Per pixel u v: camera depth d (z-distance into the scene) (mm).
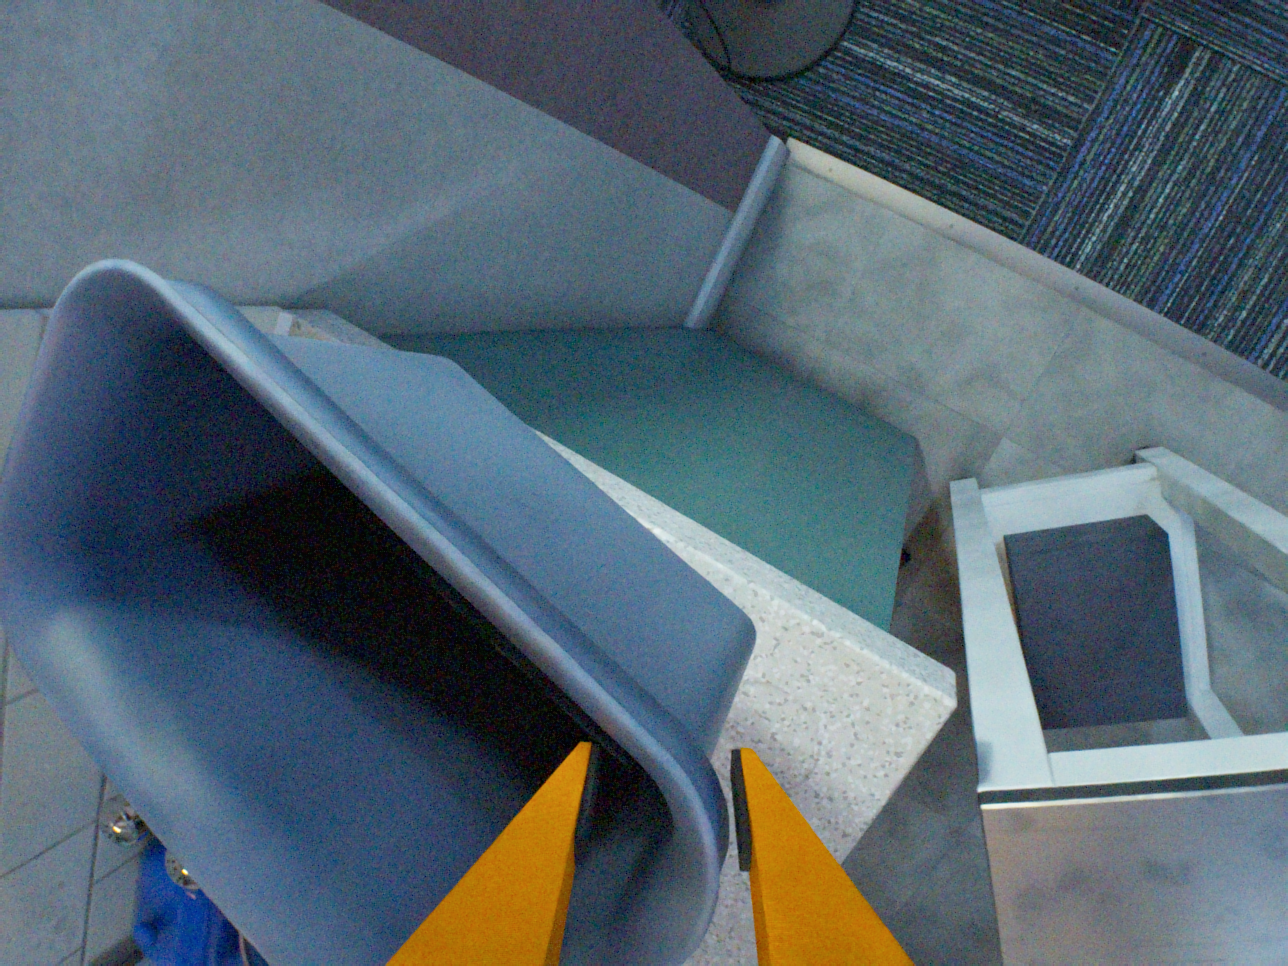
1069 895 377
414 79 435
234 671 237
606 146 682
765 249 1218
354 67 392
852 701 370
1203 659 1002
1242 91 959
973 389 1160
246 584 266
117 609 230
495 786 260
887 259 1161
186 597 248
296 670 250
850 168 1150
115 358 194
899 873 1365
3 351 294
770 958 110
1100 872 370
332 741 238
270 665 245
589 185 693
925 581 1244
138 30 283
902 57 1094
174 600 244
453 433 244
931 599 1247
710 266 1154
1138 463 1071
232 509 269
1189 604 985
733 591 379
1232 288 1015
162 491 237
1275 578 624
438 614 311
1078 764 399
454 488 213
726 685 221
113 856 534
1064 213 1068
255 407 242
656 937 154
